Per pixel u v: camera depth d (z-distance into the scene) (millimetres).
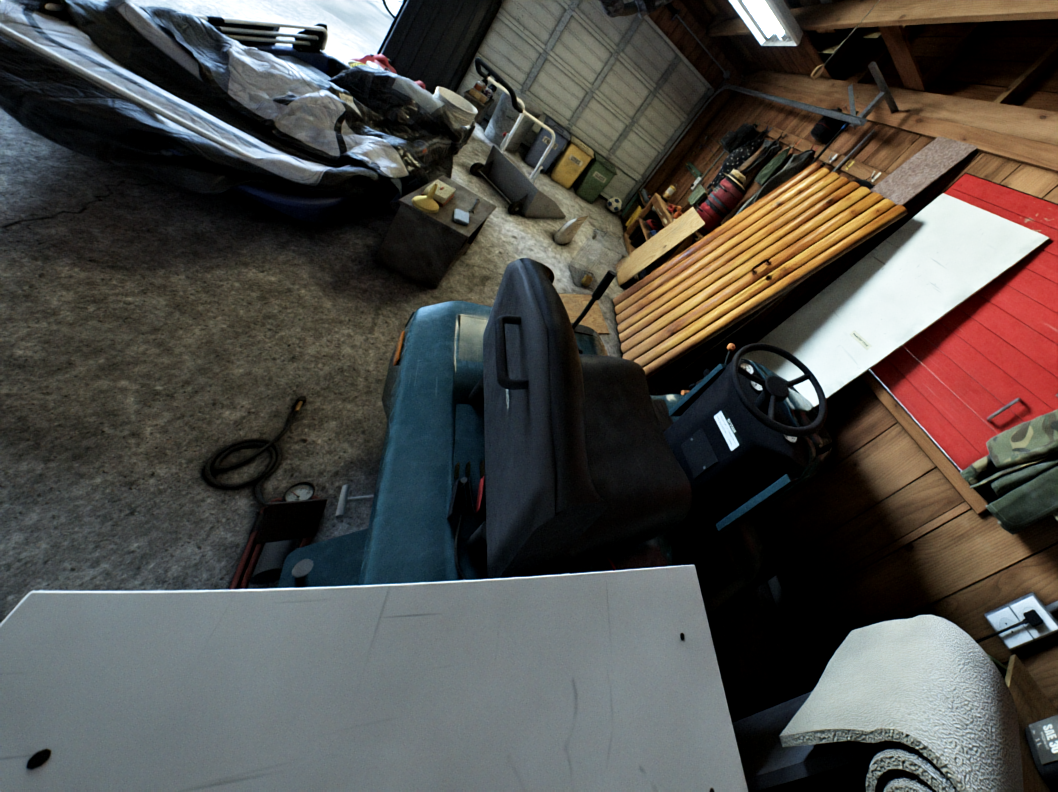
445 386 690
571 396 418
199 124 1024
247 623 148
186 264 1016
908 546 1342
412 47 2711
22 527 554
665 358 2036
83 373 728
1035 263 1435
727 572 1183
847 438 1688
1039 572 1073
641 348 2201
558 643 220
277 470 843
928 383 1539
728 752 234
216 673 134
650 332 2263
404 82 1806
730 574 1184
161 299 917
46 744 101
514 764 170
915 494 1399
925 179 1904
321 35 1907
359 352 1188
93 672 116
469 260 1948
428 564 479
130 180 1065
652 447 785
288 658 149
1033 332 1347
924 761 414
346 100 1548
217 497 744
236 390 896
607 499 616
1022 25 2030
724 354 2569
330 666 155
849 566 1455
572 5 3490
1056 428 1104
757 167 3226
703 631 289
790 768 522
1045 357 1289
